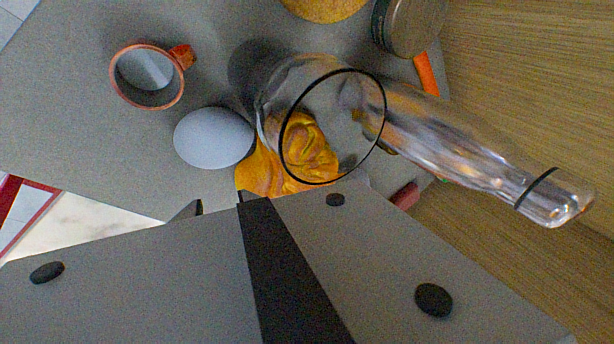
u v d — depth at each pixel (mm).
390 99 270
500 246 517
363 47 323
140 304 51
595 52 239
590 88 268
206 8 223
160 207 313
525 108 356
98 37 200
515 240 508
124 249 68
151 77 231
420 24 294
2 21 758
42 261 66
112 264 63
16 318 50
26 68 191
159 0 205
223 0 225
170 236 71
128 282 57
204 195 335
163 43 222
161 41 221
